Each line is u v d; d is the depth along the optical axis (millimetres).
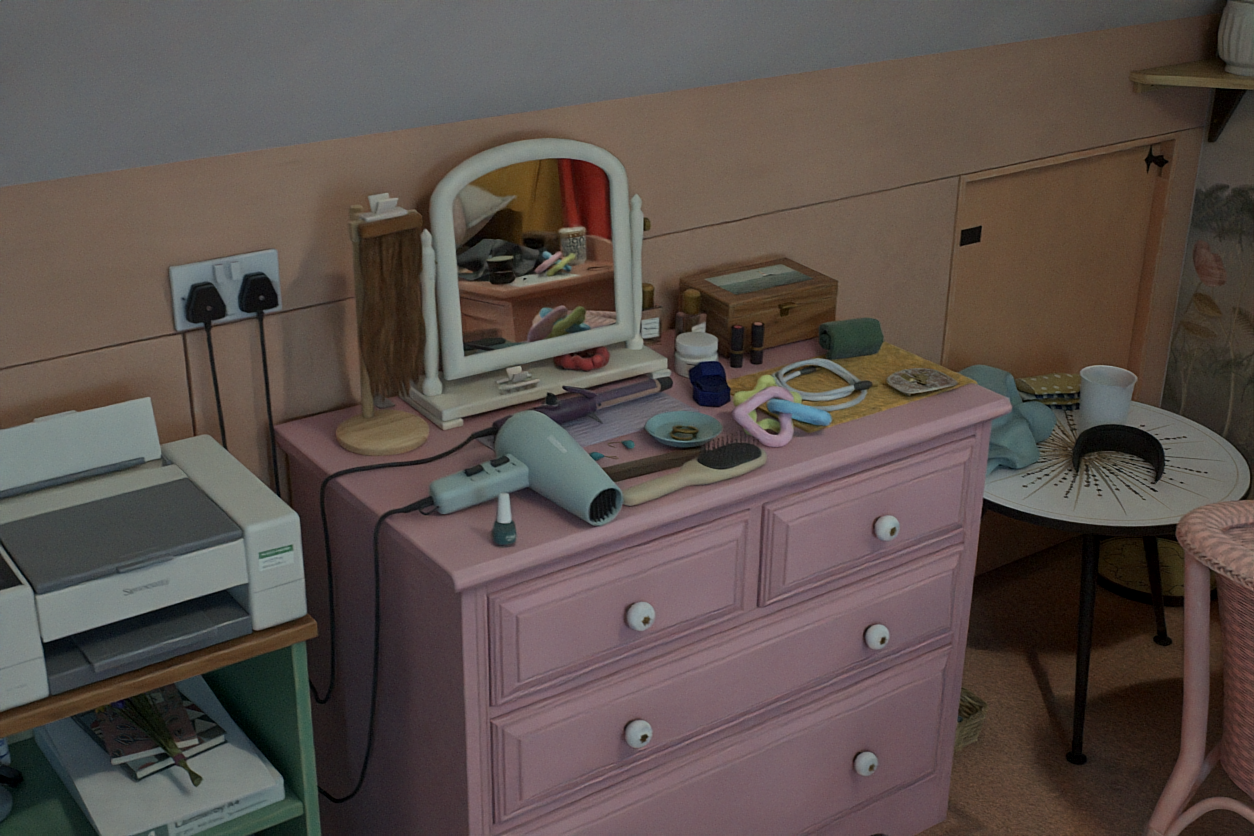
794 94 2651
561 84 2314
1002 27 2819
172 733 2093
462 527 1993
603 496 1998
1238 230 3341
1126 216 3344
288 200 2182
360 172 2232
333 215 2230
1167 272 3447
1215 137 3321
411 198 2294
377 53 2006
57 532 1851
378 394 2156
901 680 2486
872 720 2469
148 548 1820
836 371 2449
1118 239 3355
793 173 2710
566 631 2022
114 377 2123
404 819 2244
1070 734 2951
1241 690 2275
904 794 2619
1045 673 3137
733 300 2494
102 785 2032
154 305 2121
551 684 2051
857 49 2644
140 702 2110
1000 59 2913
